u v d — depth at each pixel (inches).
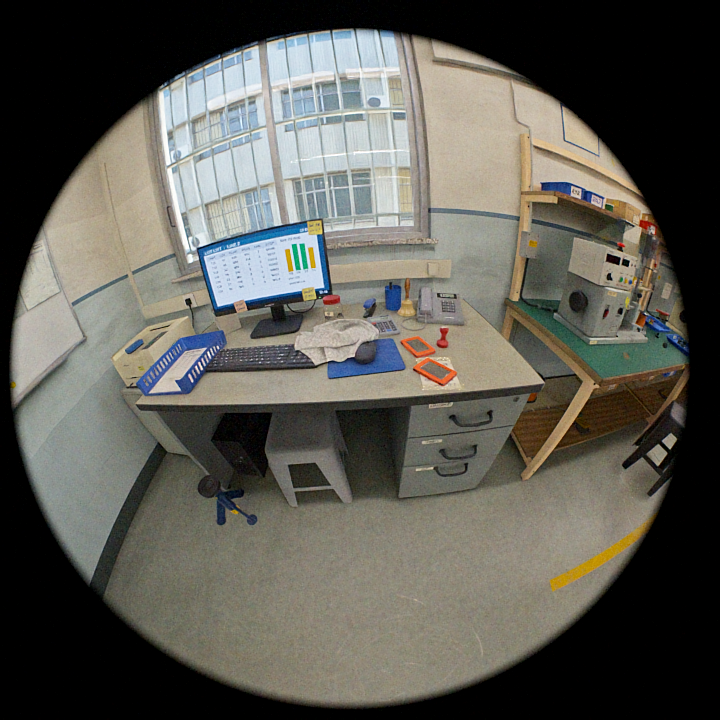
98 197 25.74
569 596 16.73
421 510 38.11
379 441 52.80
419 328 33.74
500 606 20.57
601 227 29.18
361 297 45.35
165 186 31.32
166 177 30.15
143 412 41.06
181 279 41.38
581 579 17.99
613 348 24.24
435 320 34.31
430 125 25.07
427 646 18.24
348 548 33.83
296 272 33.37
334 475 35.31
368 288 44.19
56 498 17.73
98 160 21.01
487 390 21.61
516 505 34.43
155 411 28.06
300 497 42.82
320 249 31.71
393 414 42.74
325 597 26.82
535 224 33.06
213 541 34.32
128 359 33.73
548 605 17.31
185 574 27.68
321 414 37.29
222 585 27.29
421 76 18.95
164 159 27.68
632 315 24.92
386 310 40.45
